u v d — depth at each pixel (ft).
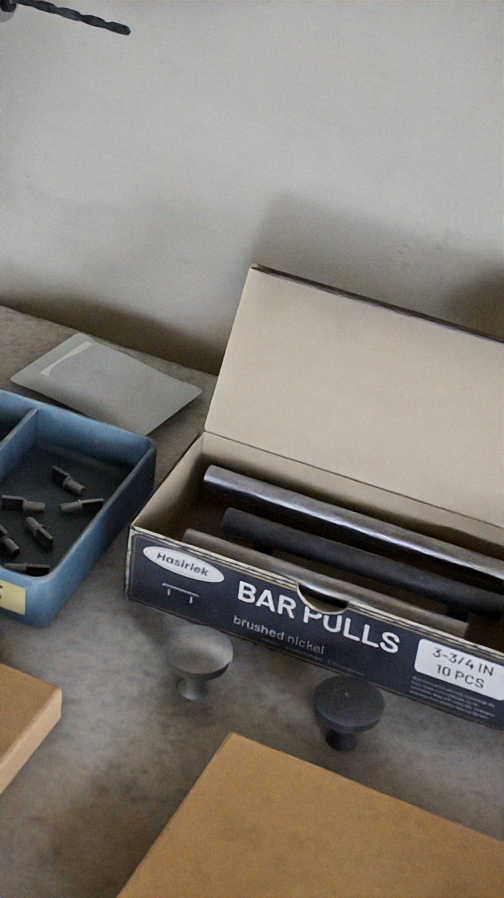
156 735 2.595
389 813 2.436
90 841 2.428
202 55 3.104
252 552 2.752
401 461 2.864
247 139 3.154
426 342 2.843
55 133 3.310
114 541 2.929
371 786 2.557
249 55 3.068
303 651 2.731
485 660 2.604
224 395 2.940
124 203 3.329
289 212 3.197
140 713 2.627
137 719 2.617
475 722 2.673
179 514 2.960
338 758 2.594
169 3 3.077
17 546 2.847
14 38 3.239
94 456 3.057
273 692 2.688
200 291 3.364
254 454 2.933
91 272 3.443
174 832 2.373
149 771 2.539
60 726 2.591
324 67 3.023
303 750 2.600
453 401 2.836
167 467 3.098
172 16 3.088
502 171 2.991
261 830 2.391
